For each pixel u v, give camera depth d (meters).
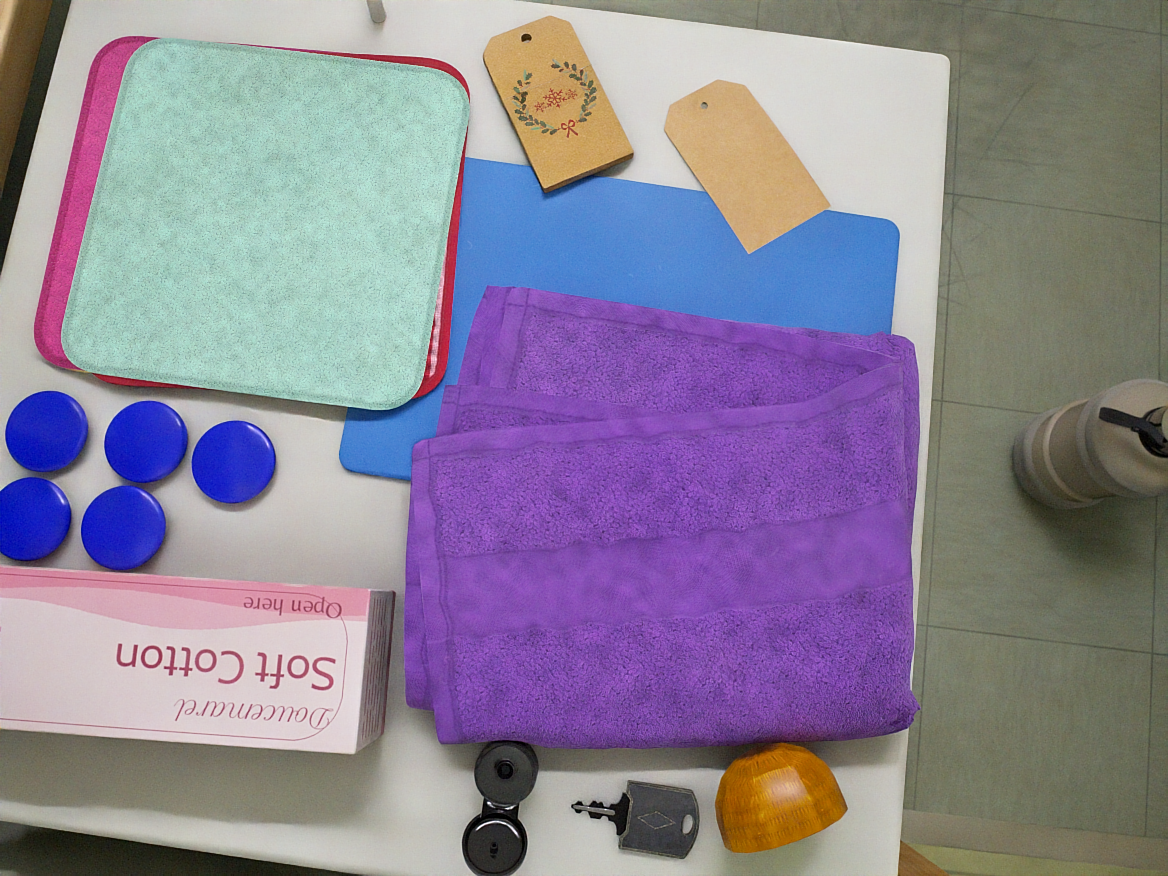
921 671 1.223
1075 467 1.116
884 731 0.412
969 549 1.251
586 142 0.477
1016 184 1.341
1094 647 1.230
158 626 0.385
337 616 0.386
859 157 0.486
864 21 1.383
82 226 0.471
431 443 0.428
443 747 0.434
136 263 0.464
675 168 0.484
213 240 0.465
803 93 0.492
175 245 0.465
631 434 0.426
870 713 0.404
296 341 0.457
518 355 0.442
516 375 0.440
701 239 0.474
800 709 0.407
